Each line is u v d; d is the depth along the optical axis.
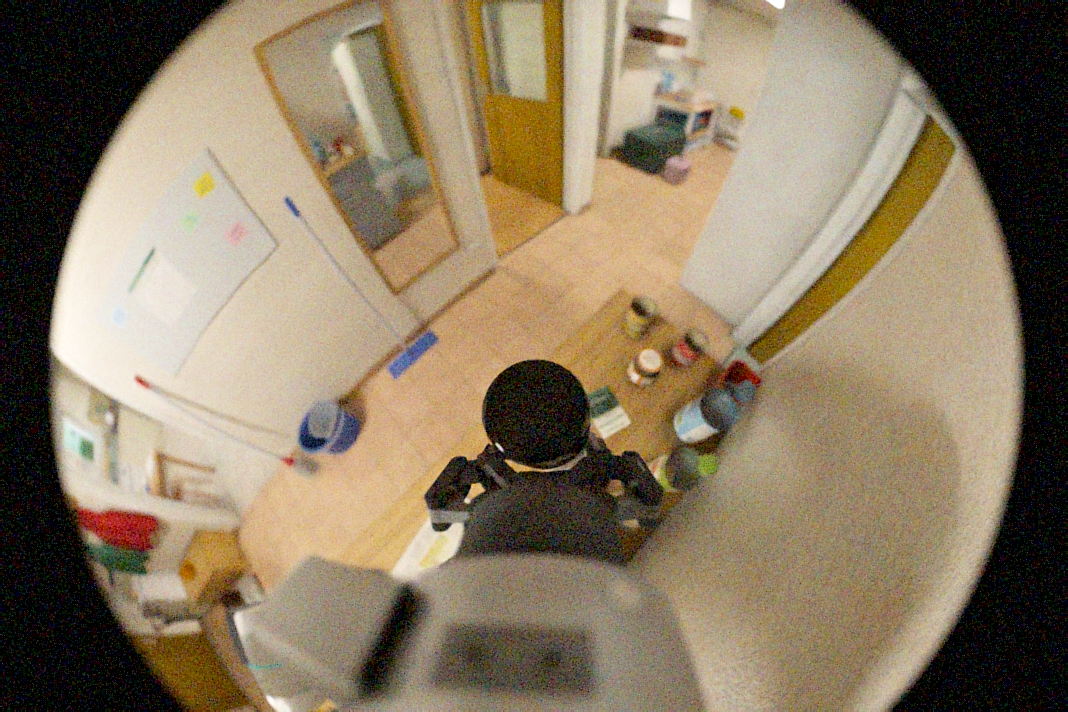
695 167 2.712
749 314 1.647
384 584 0.055
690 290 1.941
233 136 0.384
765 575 0.222
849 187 0.614
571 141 1.695
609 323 0.854
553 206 2.380
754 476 0.421
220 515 1.221
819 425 0.321
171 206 0.323
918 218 0.149
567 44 1.015
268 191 0.654
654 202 2.391
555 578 0.059
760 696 0.088
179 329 0.589
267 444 1.355
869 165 0.424
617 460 0.200
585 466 0.176
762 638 0.149
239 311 0.838
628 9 1.095
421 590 0.061
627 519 0.150
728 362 1.746
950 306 0.087
